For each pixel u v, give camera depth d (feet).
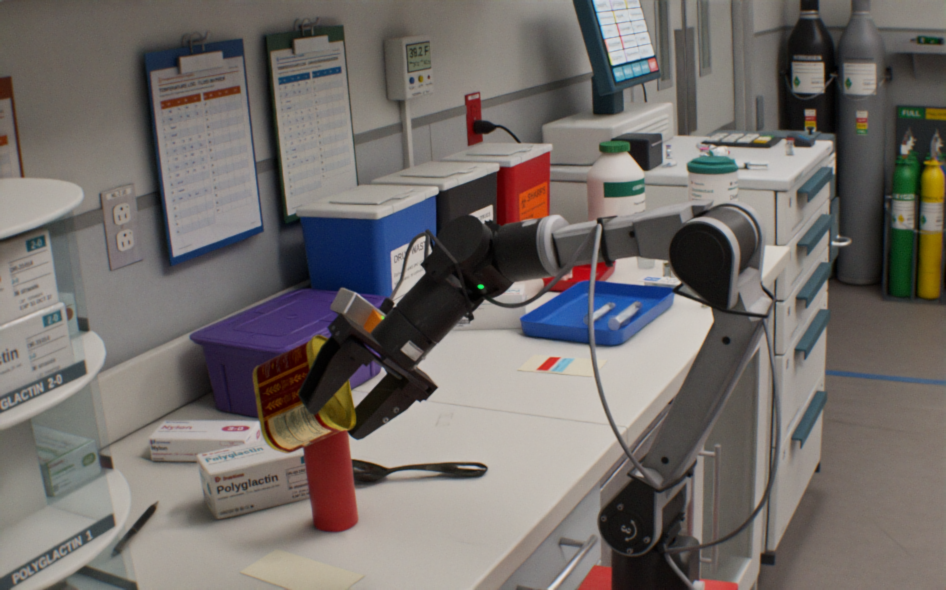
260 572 3.846
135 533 4.135
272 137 6.160
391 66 7.094
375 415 3.759
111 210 5.087
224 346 5.187
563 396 5.362
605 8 8.913
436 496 4.394
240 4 5.810
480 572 3.791
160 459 4.827
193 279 5.659
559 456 4.694
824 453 11.364
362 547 4.011
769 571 9.170
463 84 8.070
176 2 5.368
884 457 11.120
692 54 13.694
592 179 7.852
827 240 9.753
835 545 9.476
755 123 15.809
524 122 9.011
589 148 8.798
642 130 9.279
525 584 4.331
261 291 6.171
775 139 9.515
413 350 3.621
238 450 4.419
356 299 3.714
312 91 6.347
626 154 7.852
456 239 3.613
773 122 17.026
